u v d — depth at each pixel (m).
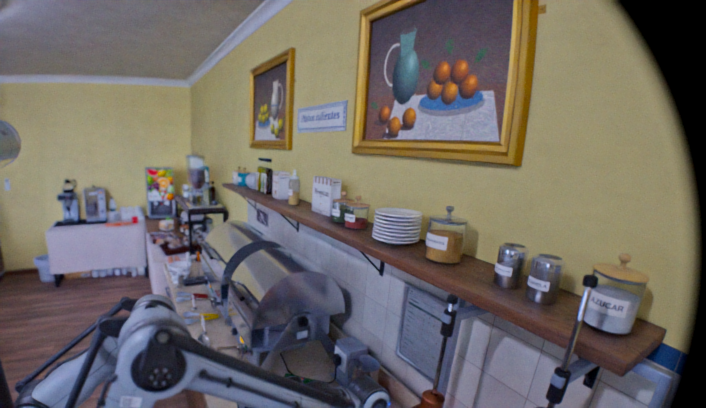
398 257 0.988
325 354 1.651
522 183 0.862
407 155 1.187
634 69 0.584
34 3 1.917
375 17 1.266
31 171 4.516
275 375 0.483
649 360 0.608
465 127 0.993
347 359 1.387
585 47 0.672
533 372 0.862
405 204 1.265
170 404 2.509
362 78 1.381
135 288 4.510
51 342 3.177
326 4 1.600
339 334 1.702
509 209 0.903
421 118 1.145
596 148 0.689
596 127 0.683
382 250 1.051
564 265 0.674
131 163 5.040
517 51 0.802
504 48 0.847
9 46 2.777
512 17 0.810
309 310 1.486
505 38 0.839
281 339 1.446
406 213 1.149
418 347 1.251
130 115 4.862
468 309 0.772
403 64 1.189
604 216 0.690
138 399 0.496
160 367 0.423
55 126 4.499
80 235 4.367
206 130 4.235
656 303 0.600
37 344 3.123
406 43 1.163
